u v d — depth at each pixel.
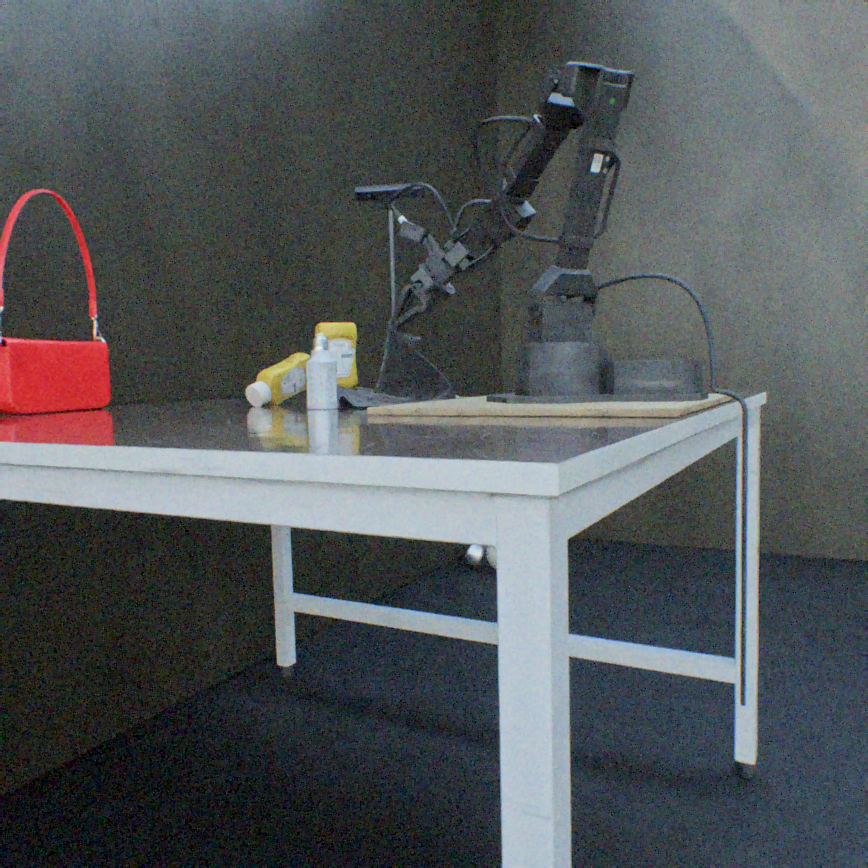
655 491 3.549
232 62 2.098
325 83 2.481
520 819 0.519
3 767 1.544
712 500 3.437
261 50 2.203
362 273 2.693
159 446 0.656
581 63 0.973
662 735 1.740
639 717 1.831
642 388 1.022
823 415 3.206
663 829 1.388
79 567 1.694
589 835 1.375
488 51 3.635
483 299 3.627
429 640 2.390
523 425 0.791
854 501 3.180
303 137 2.383
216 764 1.660
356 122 2.645
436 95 3.170
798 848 1.324
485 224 1.236
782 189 3.205
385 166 2.819
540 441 0.615
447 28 3.250
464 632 1.843
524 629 0.506
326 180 2.494
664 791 1.511
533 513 0.496
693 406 0.924
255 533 2.211
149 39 1.844
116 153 1.765
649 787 1.527
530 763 0.512
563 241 1.061
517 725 0.514
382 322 2.817
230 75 2.092
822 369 3.193
